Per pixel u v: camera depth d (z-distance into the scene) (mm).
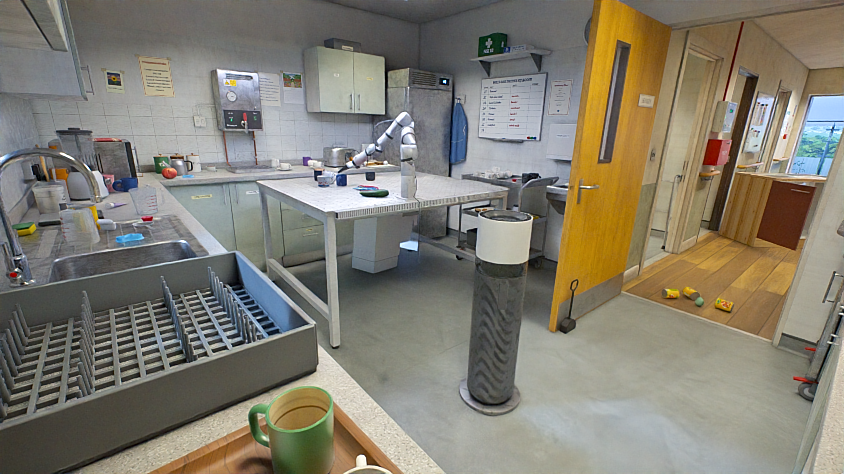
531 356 2302
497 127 3881
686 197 4119
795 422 1830
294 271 3510
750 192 4696
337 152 3785
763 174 4776
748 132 5035
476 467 1544
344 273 3494
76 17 2695
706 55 3533
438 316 2754
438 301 2988
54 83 1846
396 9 3965
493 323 1730
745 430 1773
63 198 1759
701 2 2471
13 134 1927
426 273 3545
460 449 1628
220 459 501
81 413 476
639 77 2469
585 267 2633
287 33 3607
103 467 495
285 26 3581
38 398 608
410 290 3173
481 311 1745
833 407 639
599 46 2076
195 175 3062
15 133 1979
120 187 2457
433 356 2277
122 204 1943
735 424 1808
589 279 2724
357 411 603
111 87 2900
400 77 3860
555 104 3365
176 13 3044
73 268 1241
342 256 3936
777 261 4135
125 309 895
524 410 1862
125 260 1326
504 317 1715
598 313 2862
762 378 2153
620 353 2357
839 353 803
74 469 491
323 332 2505
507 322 1722
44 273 1089
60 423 465
